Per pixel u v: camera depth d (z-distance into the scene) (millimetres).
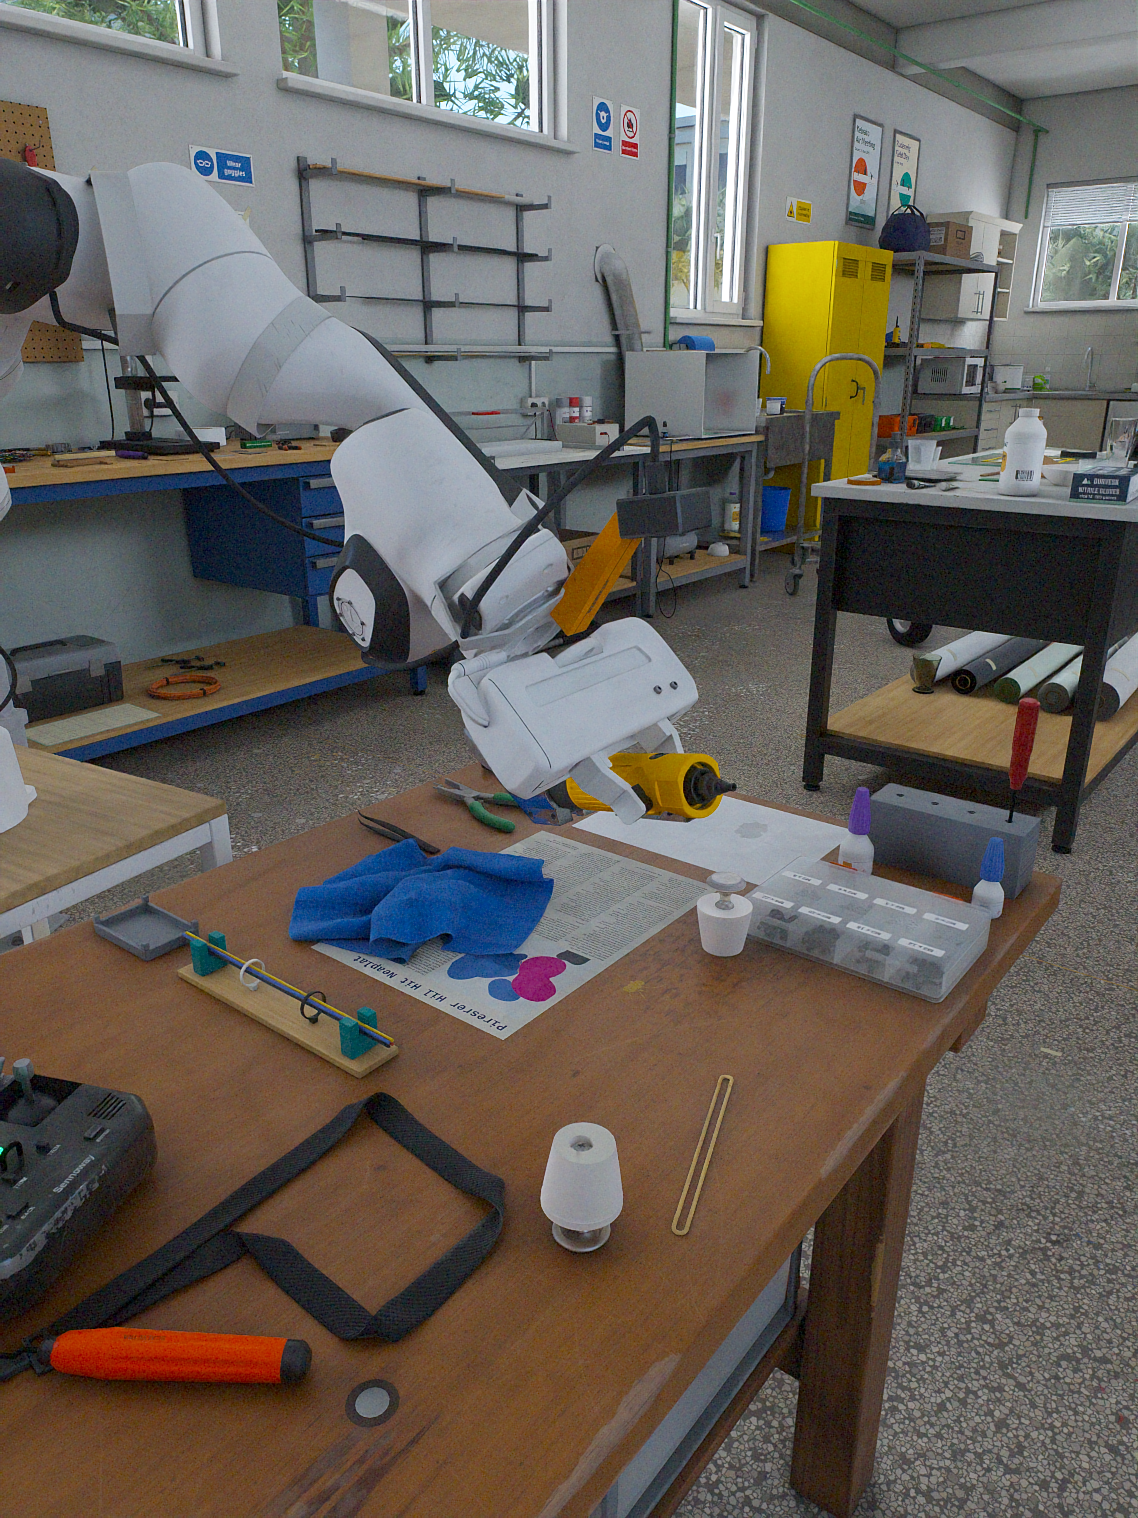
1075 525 2507
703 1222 605
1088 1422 1276
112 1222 605
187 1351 504
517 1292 560
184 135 3563
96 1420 493
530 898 965
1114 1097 1837
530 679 656
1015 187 9328
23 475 2700
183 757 3400
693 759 660
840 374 6596
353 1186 632
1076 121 8923
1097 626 2538
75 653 3208
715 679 4226
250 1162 651
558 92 4930
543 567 640
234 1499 459
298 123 3880
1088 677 2582
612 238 5369
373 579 733
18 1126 612
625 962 866
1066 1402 1301
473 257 4675
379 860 981
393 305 4391
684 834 1098
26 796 1168
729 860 1041
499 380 4962
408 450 697
